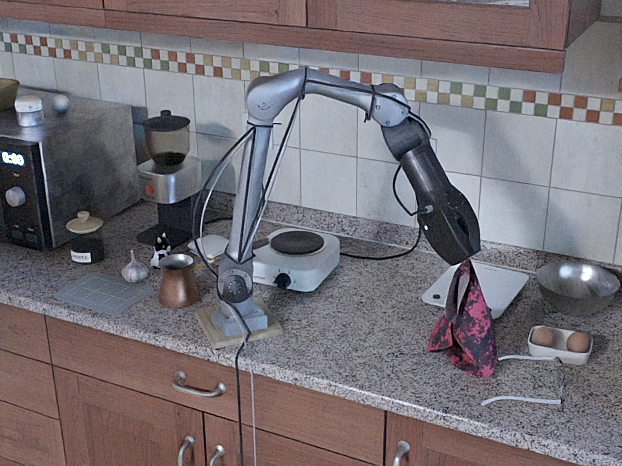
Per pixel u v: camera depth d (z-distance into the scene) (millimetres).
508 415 1481
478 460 1530
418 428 1564
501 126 1890
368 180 2086
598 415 1479
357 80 2005
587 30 1739
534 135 1864
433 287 1867
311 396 1650
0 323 1994
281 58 2073
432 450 1570
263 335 1711
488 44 1514
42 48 2397
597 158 1822
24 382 2033
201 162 2293
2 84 2250
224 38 1748
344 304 1840
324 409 1647
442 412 1493
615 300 1845
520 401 1518
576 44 1758
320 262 1891
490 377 1586
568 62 1778
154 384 1835
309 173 2154
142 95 2301
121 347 1839
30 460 2134
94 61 2333
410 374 1597
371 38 1606
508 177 1925
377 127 2026
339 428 1648
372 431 1614
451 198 1553
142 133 2347
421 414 1512
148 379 1838
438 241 1571
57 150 2025
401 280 1937
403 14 1561
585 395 1532
